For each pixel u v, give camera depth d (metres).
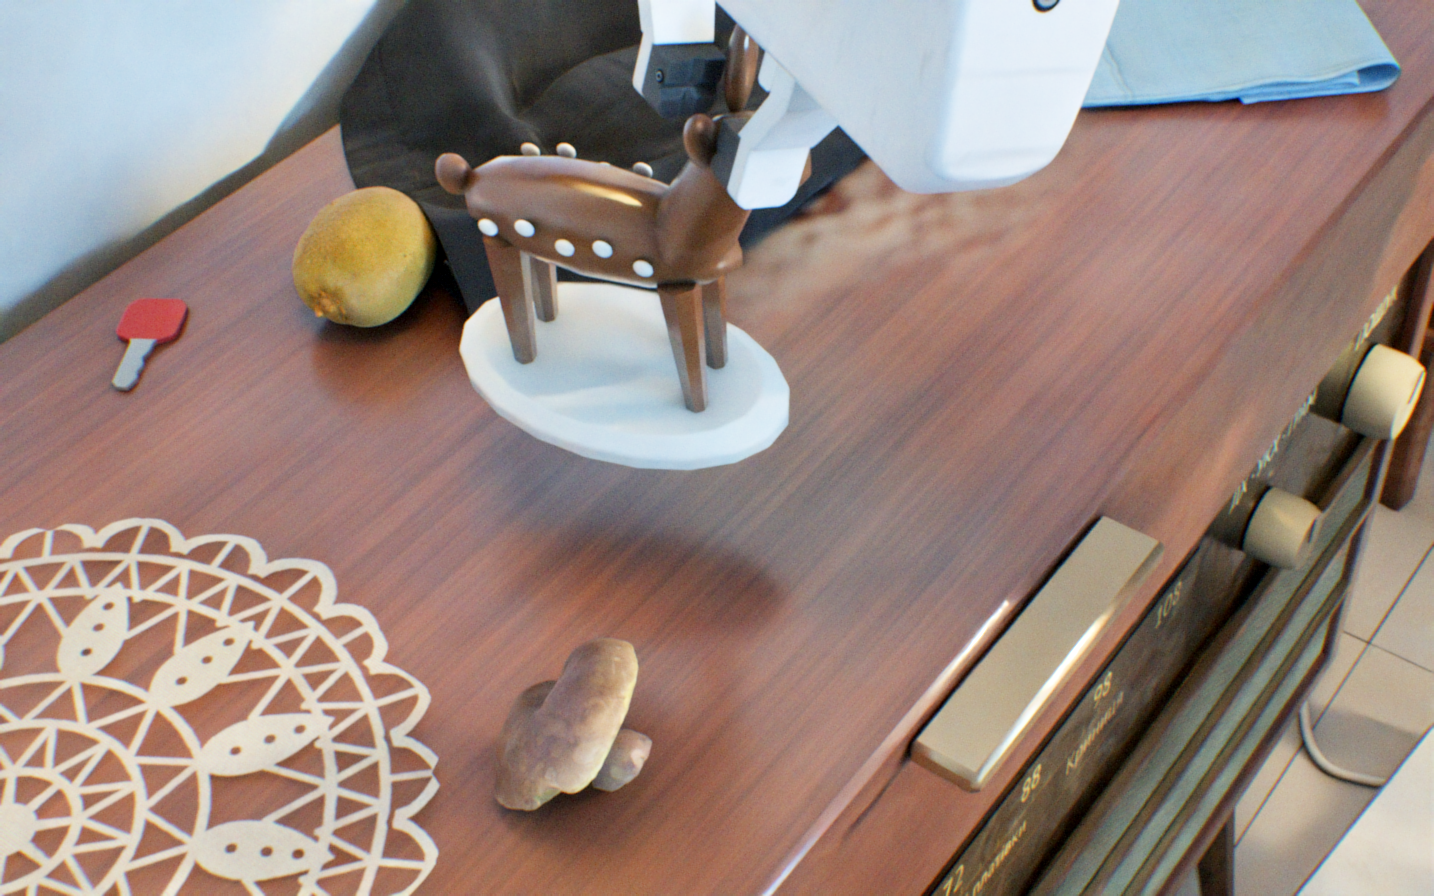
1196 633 0.895
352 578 0.633
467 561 0.637
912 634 0.608
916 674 0.596
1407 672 1.518
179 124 0.787
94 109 0.748
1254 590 0.946
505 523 0.650
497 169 0.561
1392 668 1.522
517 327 0.603
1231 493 0.815
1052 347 0.707
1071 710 0.770
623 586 0.627
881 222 0.766
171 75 0.773
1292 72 0.817
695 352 0.580
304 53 0.828
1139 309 0.721
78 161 0.752
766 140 0.472
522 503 0.656
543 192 0.552
